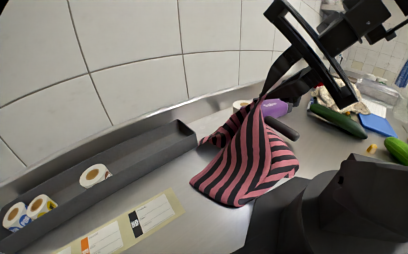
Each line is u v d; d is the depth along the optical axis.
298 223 0.107
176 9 0.233
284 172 0.222
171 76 0.305
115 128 0.237
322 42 0.122
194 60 0.326
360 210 0.053
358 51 1.949
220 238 0.157
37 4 0.077
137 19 0.197
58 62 0.138
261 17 0.399
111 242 0.133
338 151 0.296
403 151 0.249
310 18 0.611
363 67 2.008
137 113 0.286
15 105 0.106
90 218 0.151
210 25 0.305
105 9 0.152
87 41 0.158
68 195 0.167
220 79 0.416
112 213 0.164
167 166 0.246
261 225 0.163
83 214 0.152
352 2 0.092
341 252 0.080
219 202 0.197
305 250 0.090
